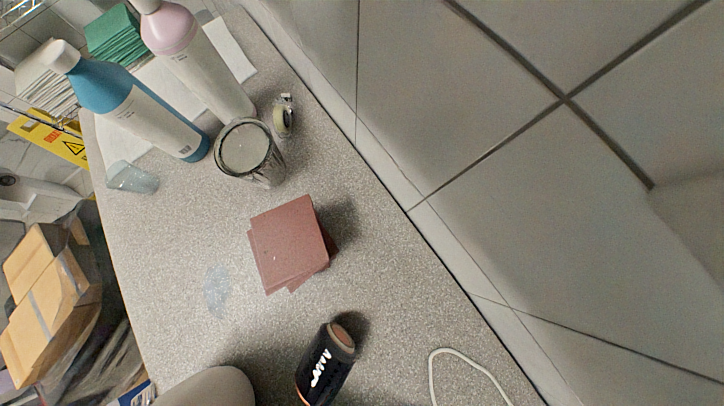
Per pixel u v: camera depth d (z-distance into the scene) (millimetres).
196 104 442
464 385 299
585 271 129
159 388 303
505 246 190
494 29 99
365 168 396
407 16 138
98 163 414
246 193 387
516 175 137
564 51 80
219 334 324
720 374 84
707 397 94
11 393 839
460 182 196
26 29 776
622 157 83
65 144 1063
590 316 144
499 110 122
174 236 368
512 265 196
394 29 155
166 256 358
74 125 1110
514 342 289
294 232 261
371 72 218
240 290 341
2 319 993
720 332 78
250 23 515
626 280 107
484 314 332
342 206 377
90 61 215
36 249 666
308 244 257
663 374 112
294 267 250
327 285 341
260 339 321
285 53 470
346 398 298
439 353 312
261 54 482
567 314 165
